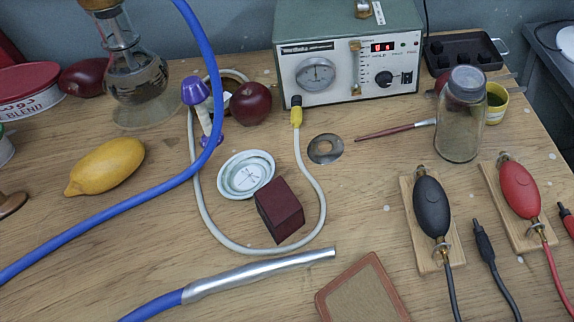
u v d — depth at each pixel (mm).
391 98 921
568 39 1100
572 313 598
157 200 712
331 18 824
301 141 817
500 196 726
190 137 804
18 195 723
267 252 640
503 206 711
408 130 850
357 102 907
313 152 791
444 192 677
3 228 700
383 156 796
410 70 873
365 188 740
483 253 644
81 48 952
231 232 670
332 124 854
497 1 1149
